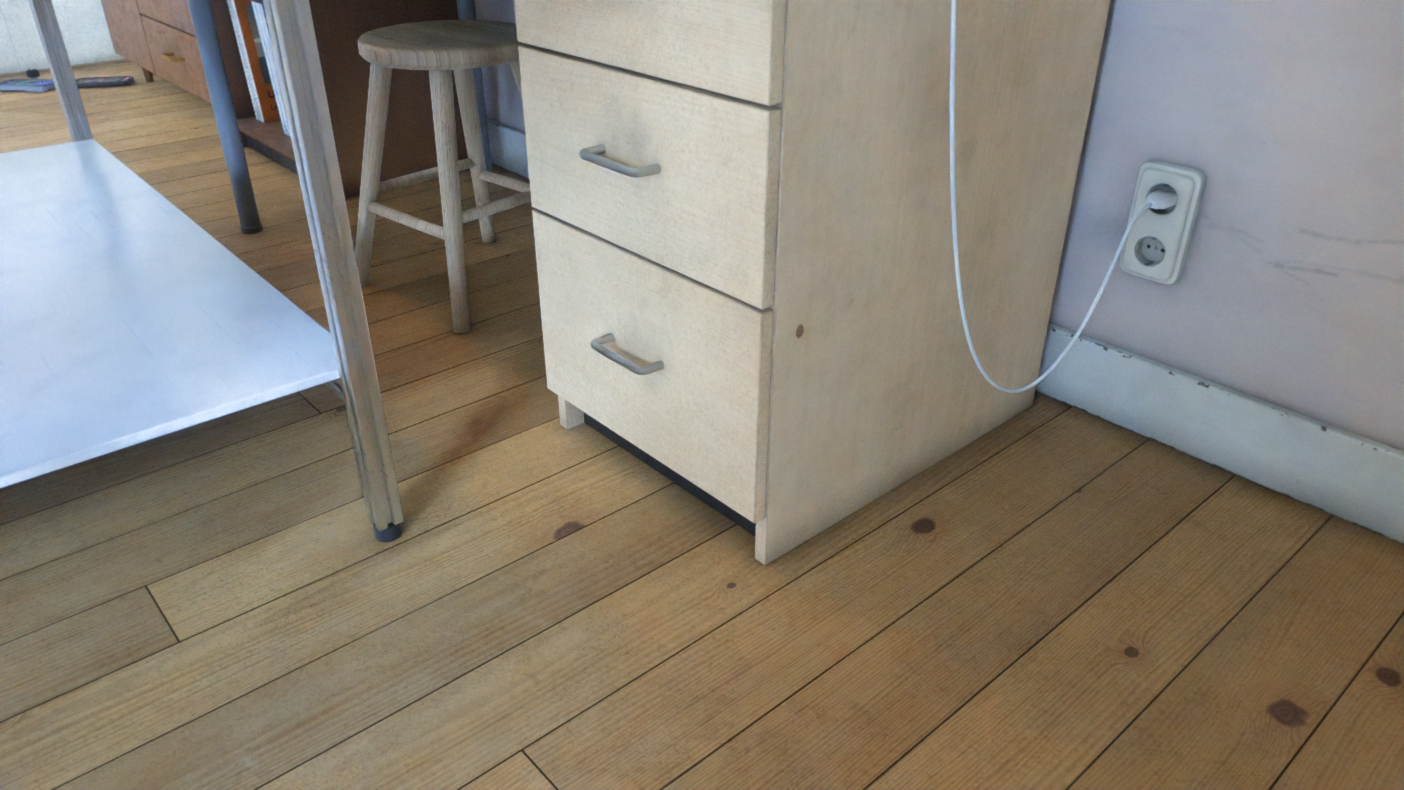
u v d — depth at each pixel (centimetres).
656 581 113.6
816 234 99.6
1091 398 144.9
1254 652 103.8
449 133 160.1
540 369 158.2
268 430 142.2
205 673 101.3
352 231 212.5
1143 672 101.4
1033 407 147.8
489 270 193.7
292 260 198.2
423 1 227.1
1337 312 118.0
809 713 96.7
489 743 93.5
